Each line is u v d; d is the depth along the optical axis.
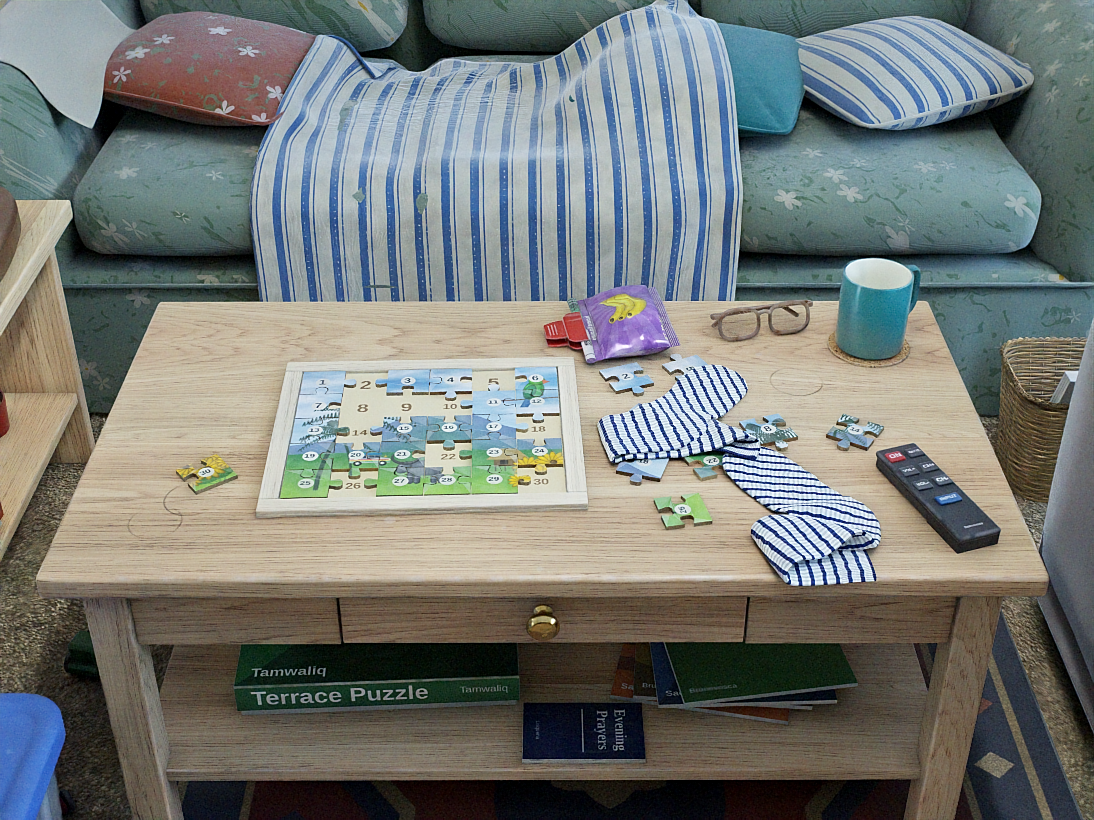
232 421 1.677
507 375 1.751
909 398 1.717
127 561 1.468
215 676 1.784
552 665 1.800
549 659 1.808
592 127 2.362
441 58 2.738
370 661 1.733
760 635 1.541
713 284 2.344
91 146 2.465
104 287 2.344
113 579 1.448
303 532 1.507
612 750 1.673
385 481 1.566
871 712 1.733
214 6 2.630
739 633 1.534
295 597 1.460
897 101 2.318
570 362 1.766
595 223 2.282
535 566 1.461
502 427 1.651
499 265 2.318
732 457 1.601
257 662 1.732
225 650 1.822
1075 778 1.830
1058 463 1.899
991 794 1.801
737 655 1.779
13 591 2.128
